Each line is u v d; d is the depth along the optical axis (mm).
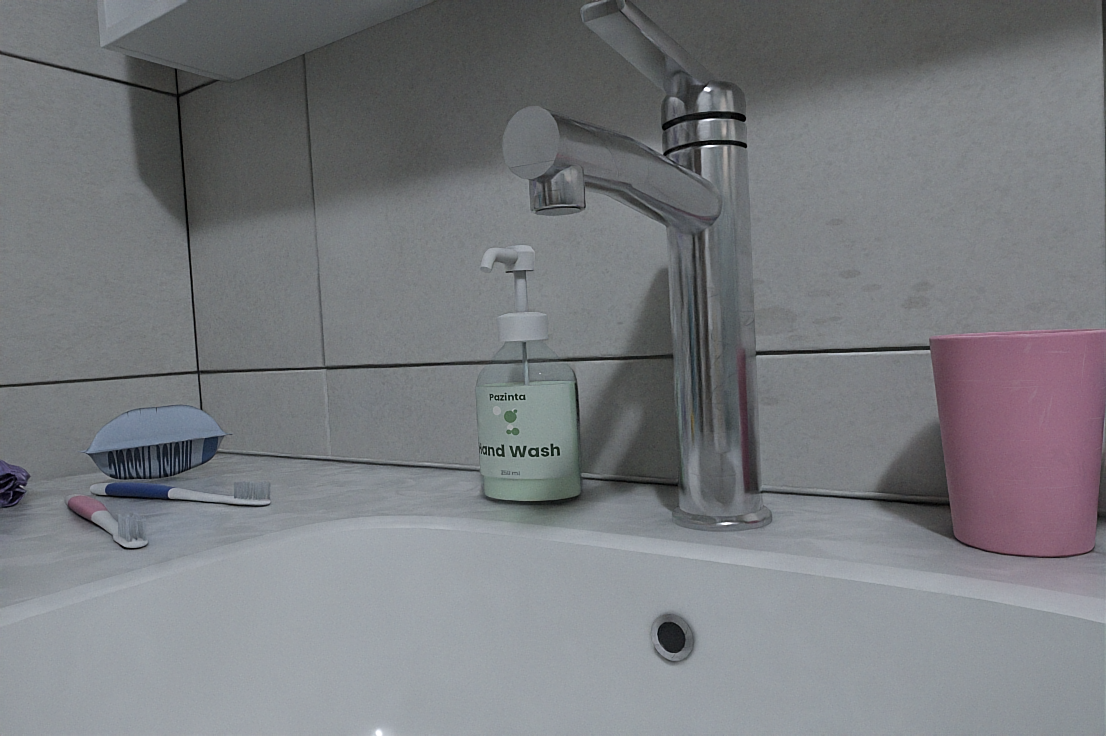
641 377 528
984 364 323
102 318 757
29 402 702
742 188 393
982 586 295
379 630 450
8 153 694
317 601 441
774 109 464
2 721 313
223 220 793
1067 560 318
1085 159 379
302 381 737
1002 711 284
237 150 772
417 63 626
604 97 530
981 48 401
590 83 536
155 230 803
